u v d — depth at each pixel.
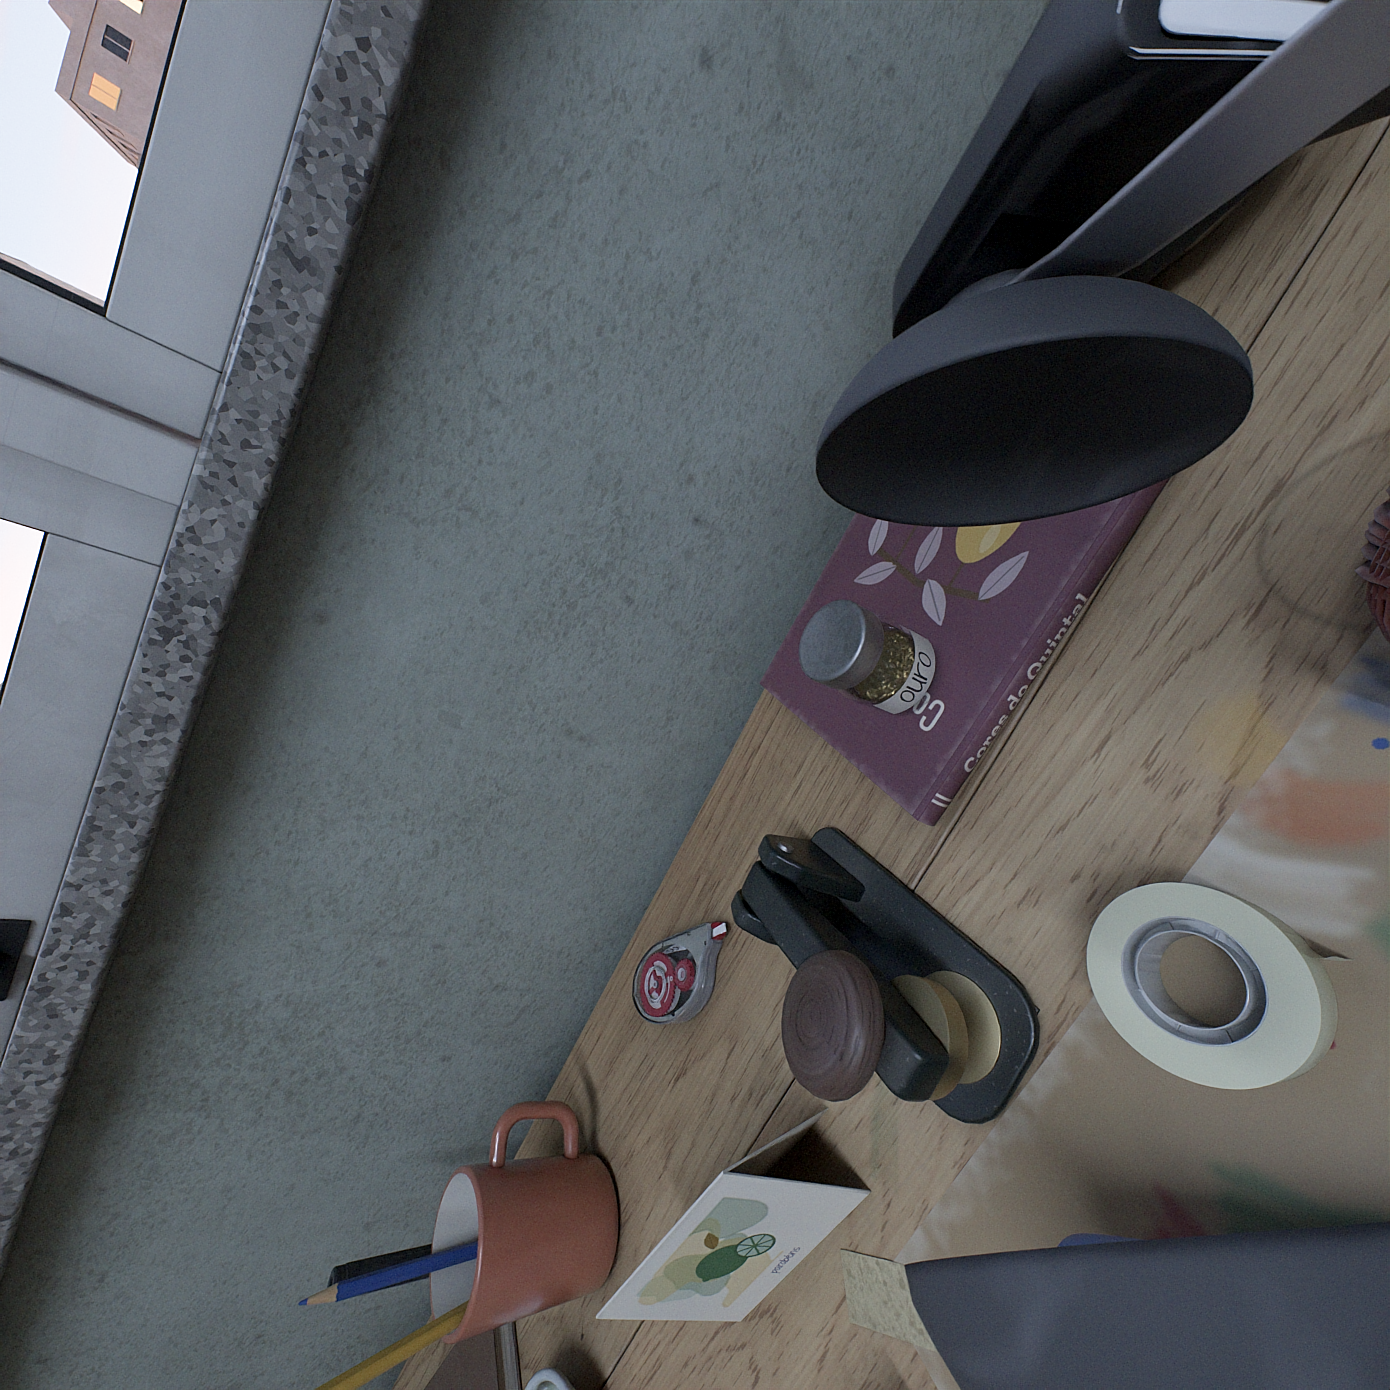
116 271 0.294
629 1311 0.265
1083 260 0.055
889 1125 0.261
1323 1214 0.164
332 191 0.219
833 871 0.297
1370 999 0.167
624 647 0.372
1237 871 0.195
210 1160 0.388
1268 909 0.187
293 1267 0.455
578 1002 0.474
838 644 0.269
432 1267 0.354
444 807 0.363
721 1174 0.232
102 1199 0.367
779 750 0.381
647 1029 0.404
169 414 0.312
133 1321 0.412
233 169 0.289
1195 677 0.219
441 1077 0.444
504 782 0.373
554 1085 0.471
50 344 0.287
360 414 0.272
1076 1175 0.206
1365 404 0.204
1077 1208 0.203
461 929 0.401
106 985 0.320
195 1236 0.406
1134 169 0.051
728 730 0.432
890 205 0.336
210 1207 0.402
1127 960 0.199
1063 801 0.243
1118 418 0.069
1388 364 0.203
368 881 0.360
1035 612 0.259
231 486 0.239
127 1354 0.421
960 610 0.289
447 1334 0.324
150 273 0.291
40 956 0.275
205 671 0.260
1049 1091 0.218
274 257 0.219
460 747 0.352
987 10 0.319
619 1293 0.257
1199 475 0.237
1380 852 0.173
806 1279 0.270
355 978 0.382
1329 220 0.229
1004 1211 0.219
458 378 0.282
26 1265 0.363
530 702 0.360
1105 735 0.237
